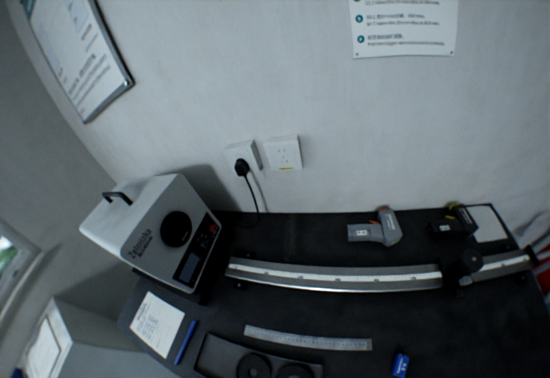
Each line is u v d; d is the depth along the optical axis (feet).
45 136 1.452
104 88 1.196
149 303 1.424
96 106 1.377
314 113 1.122
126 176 2.402
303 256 1.533
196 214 1.417
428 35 0.571
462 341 0.541
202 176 1.895
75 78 1.132
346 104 1.020
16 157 1.049
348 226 1.517
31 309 0.885
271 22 0.769
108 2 0.668
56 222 1.594
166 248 1.069
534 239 1.226
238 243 1.842
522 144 0.652
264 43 0.863
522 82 0.423
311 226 1.771
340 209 1.778
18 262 0.966
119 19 0.778
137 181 1.396
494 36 0.382
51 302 1.159
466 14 0.400
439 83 0.726
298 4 0.673
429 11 0.484
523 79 0.407
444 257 0.947
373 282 1.084
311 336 0.985
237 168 1.384
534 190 0.797
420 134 0.995
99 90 1.219
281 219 1.955
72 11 0.627
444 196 1.297
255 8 0.723
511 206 1.059
